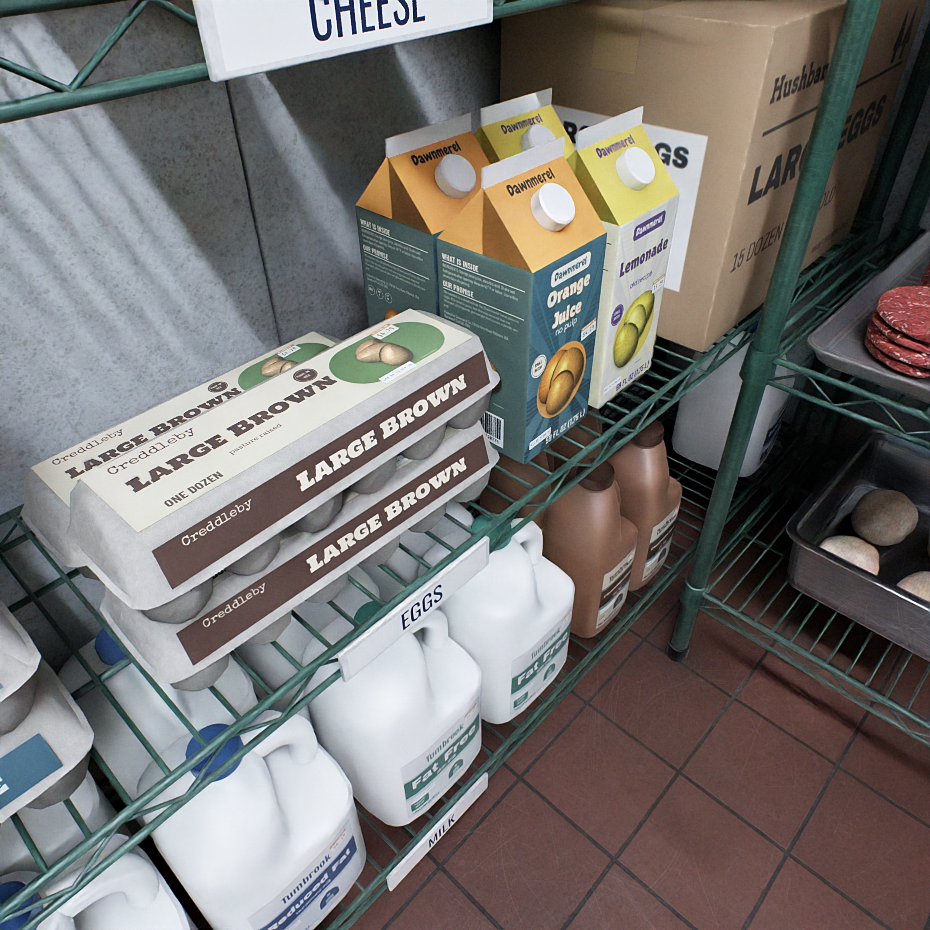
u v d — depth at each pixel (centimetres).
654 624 116.4
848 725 102.5
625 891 86.6
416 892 86.9
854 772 97.3
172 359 66.4
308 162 67.8
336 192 71.6
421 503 53.0
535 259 51.9
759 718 103.5
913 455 109.2
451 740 72.7
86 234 56.2
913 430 116.6
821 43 64.9
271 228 68.0
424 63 72.6
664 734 101.9
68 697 42.1
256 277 69.2
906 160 99.5
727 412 111.6
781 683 107.8
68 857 38.8
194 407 57.9
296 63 27.9
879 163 101.9
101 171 55.0
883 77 81.4
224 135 60.8
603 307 62.5
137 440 54.7
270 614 46.1
